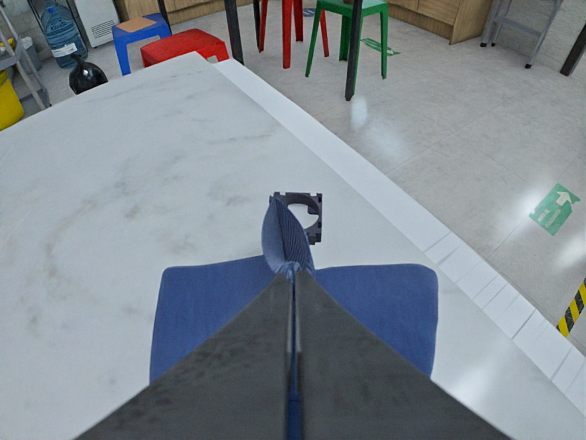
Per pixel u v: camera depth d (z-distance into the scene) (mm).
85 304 167
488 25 2043
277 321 84
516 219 1124
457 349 147
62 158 252
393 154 1367
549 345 146
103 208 213
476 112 1584
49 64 2312
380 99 1656
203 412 52
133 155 249
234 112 281
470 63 1979
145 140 261
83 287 173
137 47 2311
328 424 50
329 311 89
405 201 213
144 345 153
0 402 129
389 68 1896
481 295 168
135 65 2078
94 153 254
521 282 958
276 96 302
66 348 150
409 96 1677
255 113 279
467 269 178
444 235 194
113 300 168
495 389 133
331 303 94
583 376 133
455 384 136
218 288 168
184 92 310
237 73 337
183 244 192
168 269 172
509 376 136
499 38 2238
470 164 1322
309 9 2702
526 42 2080
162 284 166
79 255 188
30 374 139
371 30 2332
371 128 1489
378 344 73
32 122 298
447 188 1233
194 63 354
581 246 1032
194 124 272
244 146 250
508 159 1343
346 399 56
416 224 201
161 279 170
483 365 141
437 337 152
